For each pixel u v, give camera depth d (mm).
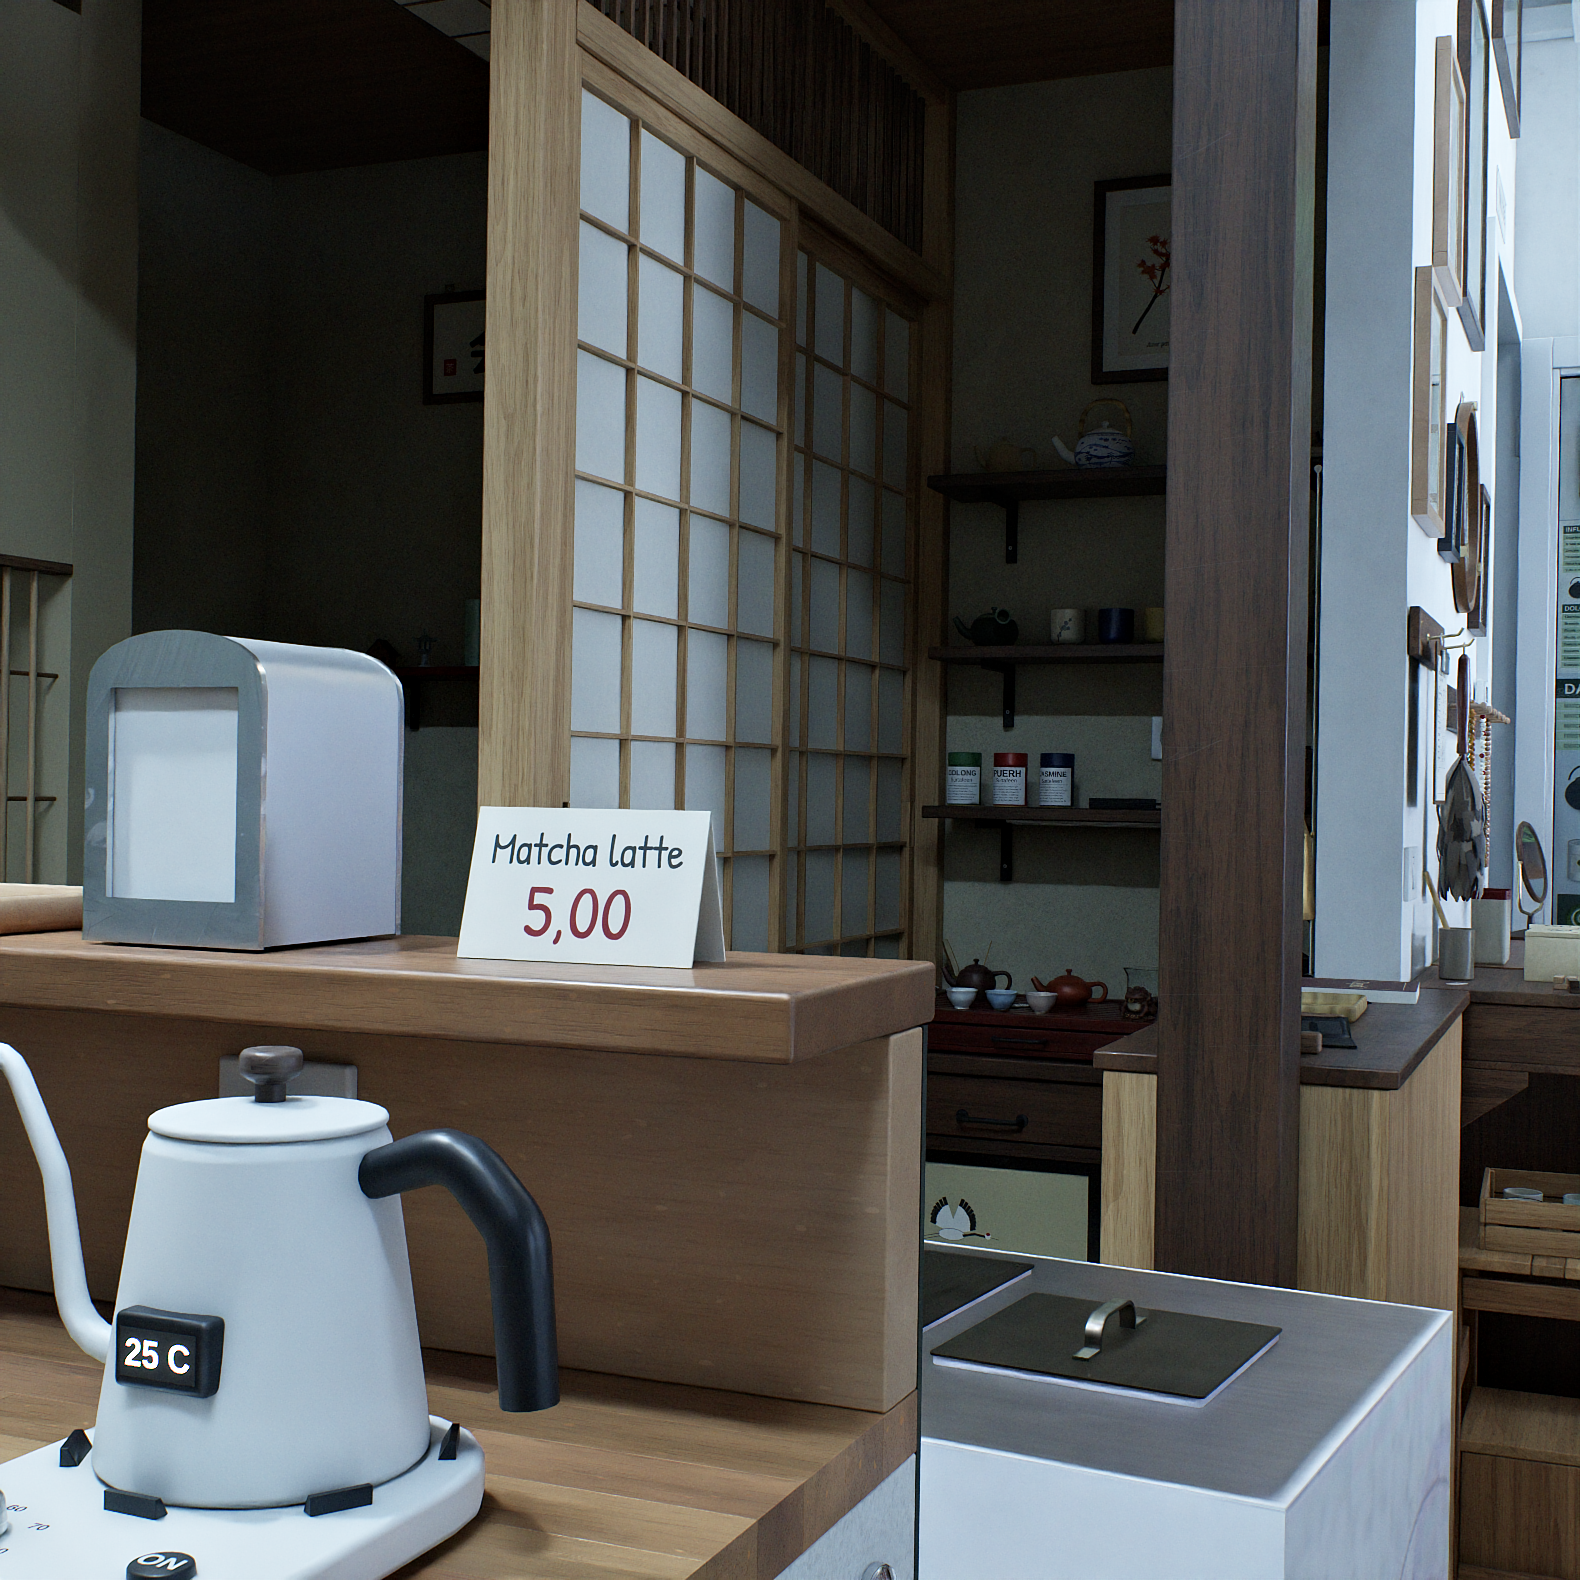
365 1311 752
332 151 4580
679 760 3018
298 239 4749
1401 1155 2107
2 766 3314
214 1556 680
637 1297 979
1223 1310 1666
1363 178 2904
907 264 3851
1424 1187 2351
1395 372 2885
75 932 1078
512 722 2583
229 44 3924
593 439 2769
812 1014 839
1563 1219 2864
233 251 4653
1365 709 2897
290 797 984
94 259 3472
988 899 4082
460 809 4565
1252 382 1923
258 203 4735
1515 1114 3233
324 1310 740
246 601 4716
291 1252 737
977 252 4101
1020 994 3893
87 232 3455
